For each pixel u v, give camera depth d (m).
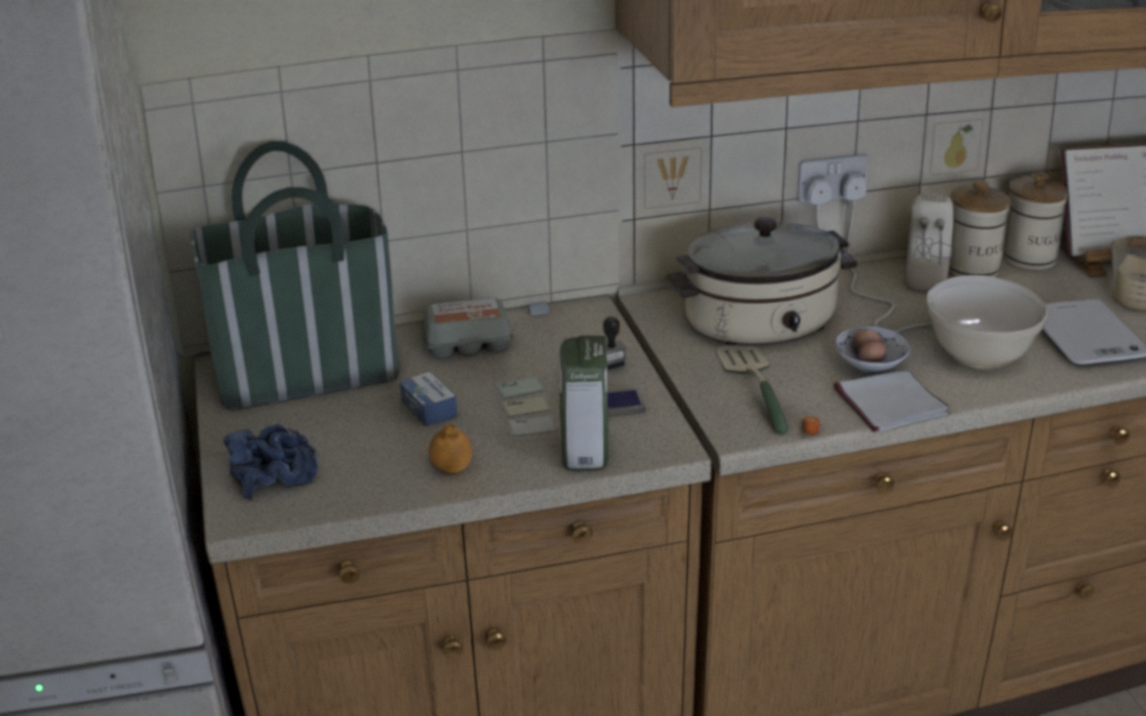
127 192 1.929
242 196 2.410
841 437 2.311
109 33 1.915
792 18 2.223
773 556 2.425
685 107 2.594
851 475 2.386
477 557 2.280
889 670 2.658
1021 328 2.522
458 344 2.526
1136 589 2.757
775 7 2.201
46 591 1.988
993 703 2.895
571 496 2.218
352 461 2.270
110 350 1.831
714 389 2.440
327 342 2.397
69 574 1.984
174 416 2.249
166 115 2.342
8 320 1.769
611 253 2.706
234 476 2.214
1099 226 2.808
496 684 2.429
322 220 2.472
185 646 2.102
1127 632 2.816
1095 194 2.799
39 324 1.784
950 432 2.367
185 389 2.618
